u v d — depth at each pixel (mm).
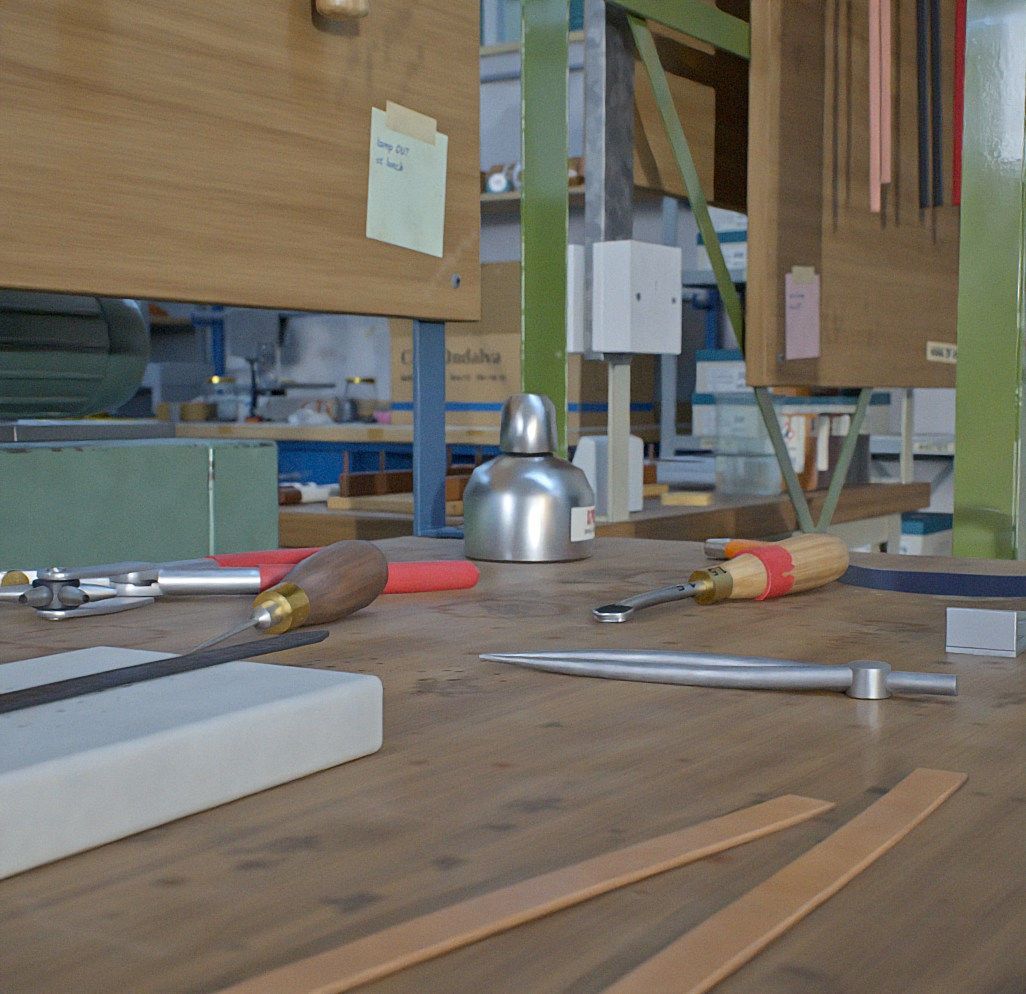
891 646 576
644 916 277
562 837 326
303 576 617
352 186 920
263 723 361
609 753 403
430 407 1026
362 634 604
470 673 519
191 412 4186
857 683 475
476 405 3719
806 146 1444
